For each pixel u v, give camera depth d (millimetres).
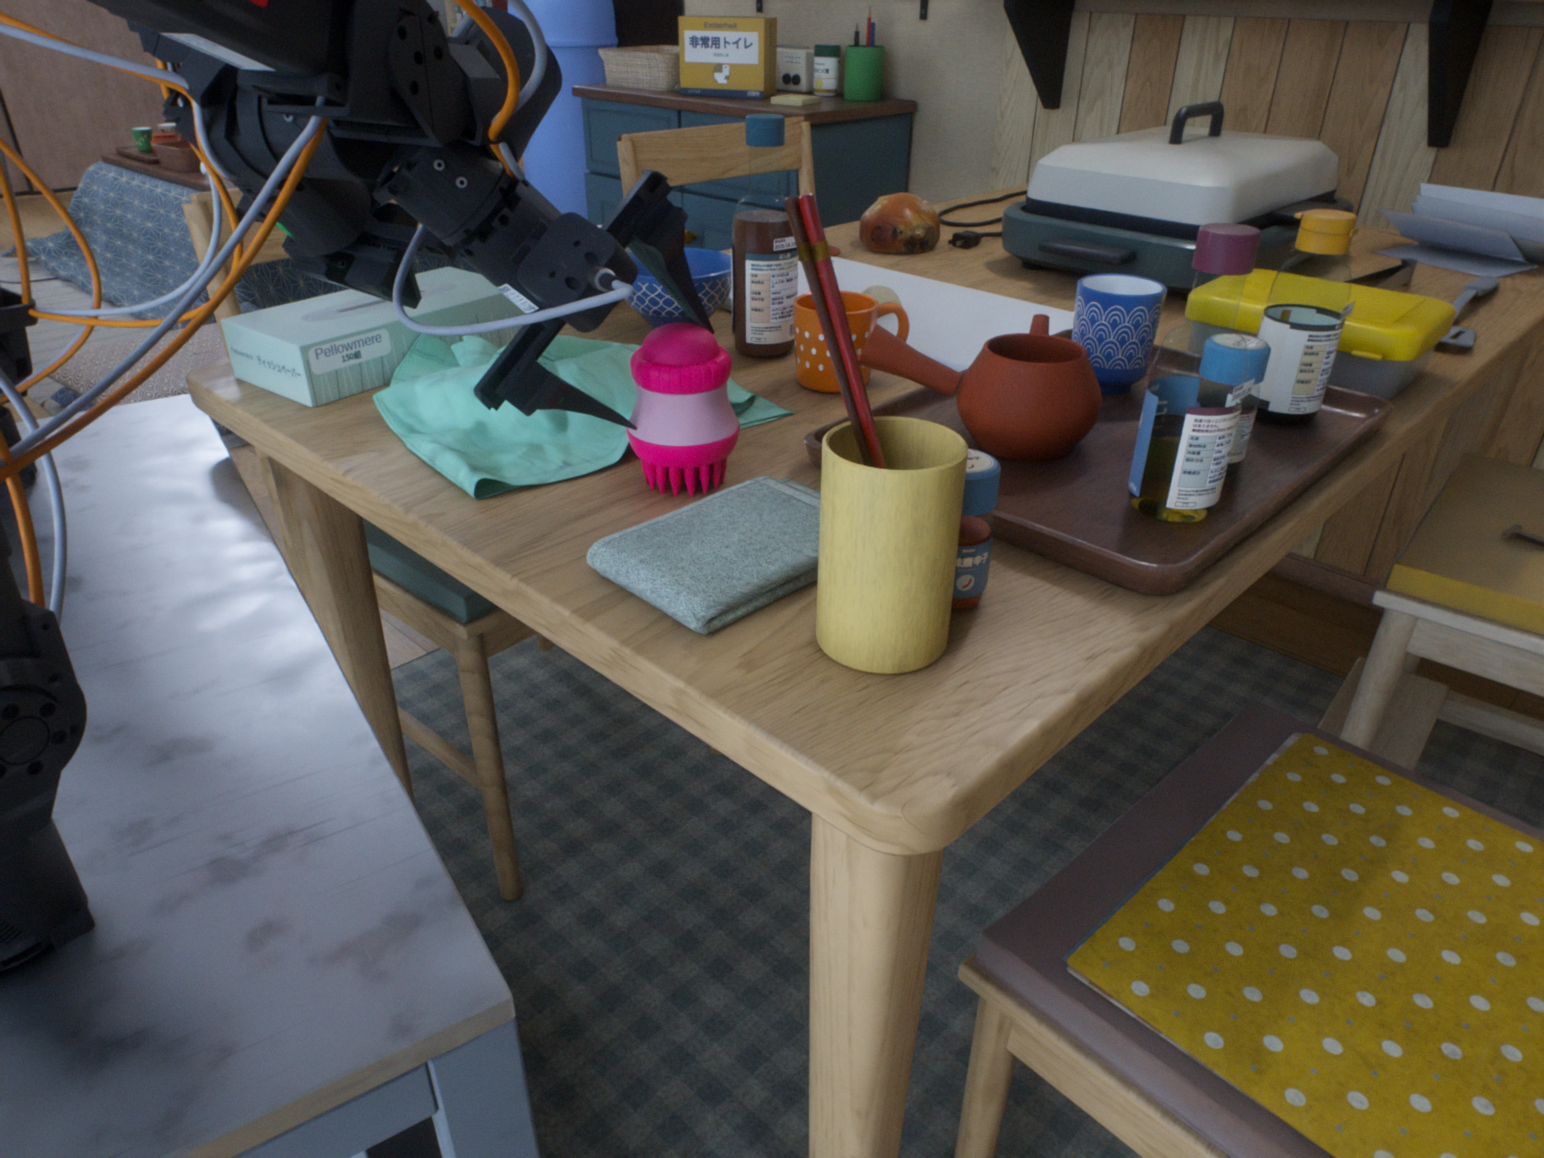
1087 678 520
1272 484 704
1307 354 758
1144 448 642
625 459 748
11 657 403
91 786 534
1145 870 770
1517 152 1567
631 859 1385
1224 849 780
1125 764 1559
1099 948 700
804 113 2016
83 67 5265
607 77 2441
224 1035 410
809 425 807
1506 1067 626
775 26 2223
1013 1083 1110
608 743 1592
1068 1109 1085
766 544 594
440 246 652
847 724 487
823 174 2124
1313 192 1206
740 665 528
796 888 1343
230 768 547
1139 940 706
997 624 563
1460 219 1285
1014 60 2059
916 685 514
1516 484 1192
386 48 479
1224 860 770
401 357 880
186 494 829
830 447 504
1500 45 1537
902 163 2287
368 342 851
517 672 1749
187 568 727
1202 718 1658
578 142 4652
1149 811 824
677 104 2239
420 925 458
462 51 529
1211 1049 635
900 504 471
